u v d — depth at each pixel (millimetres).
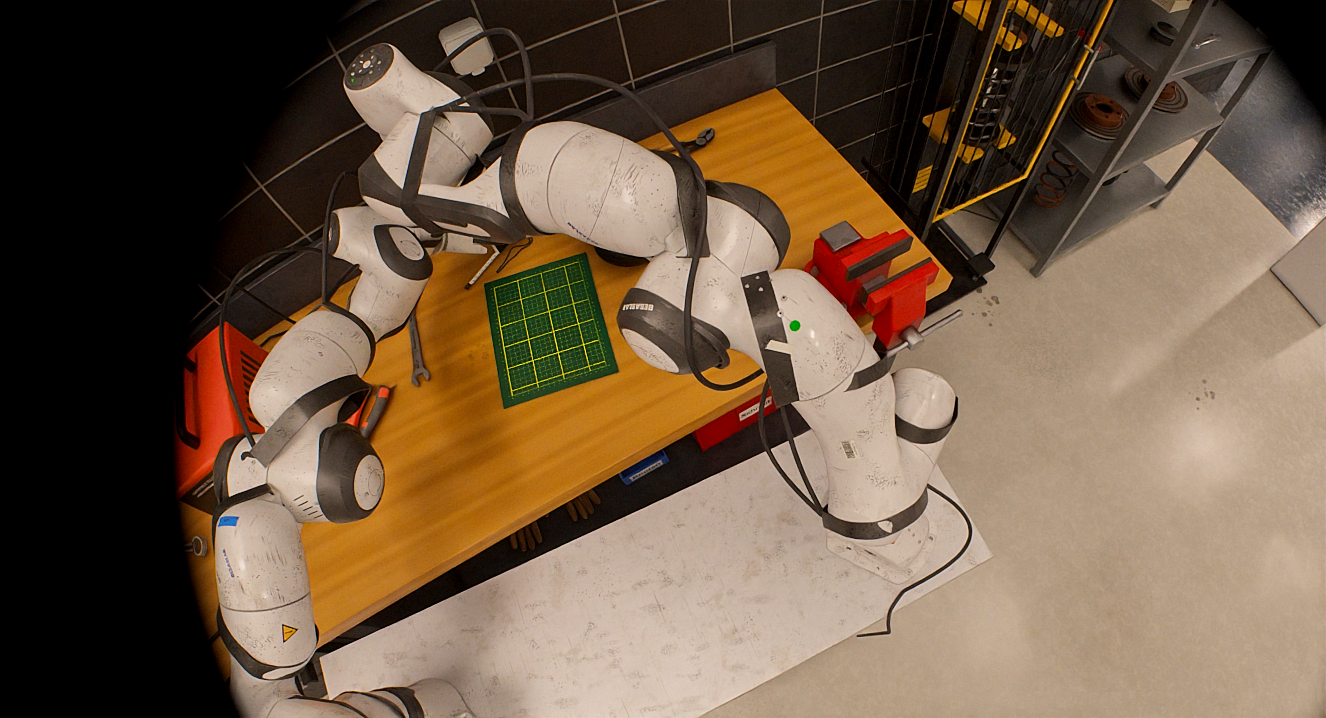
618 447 945
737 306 519
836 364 529
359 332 655
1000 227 1934
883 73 1481
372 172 534
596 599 945
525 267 1082
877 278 995
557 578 956
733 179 1183
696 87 1183
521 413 963
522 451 936
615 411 970
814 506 690
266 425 554
